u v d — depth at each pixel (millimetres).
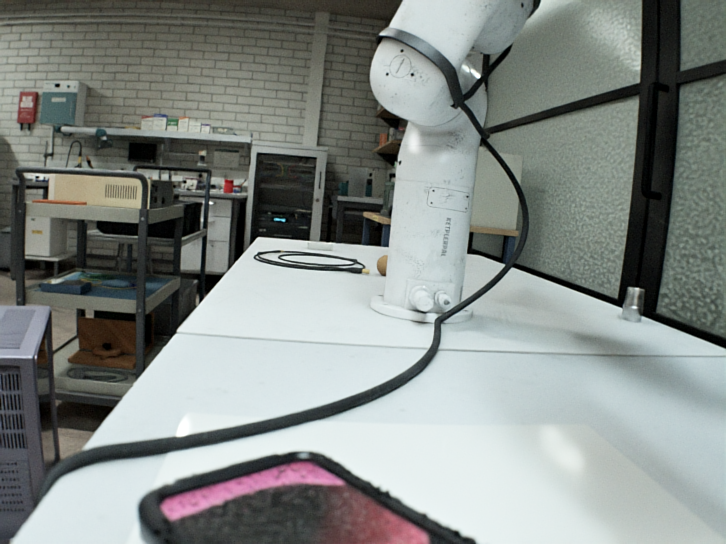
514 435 309
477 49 594
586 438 309
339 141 4656
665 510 223
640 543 197
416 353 474
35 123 4302
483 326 606
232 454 257
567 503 232
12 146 4300
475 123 571
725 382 438
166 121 4276
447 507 226
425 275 608
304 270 914
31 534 167
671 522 212
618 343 572
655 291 1069
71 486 206
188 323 499
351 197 3547
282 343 466
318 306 634
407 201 610
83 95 4255
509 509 226
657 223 1074
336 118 4623
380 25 4543
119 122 4405
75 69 4277
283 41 4467
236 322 522
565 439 306
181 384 344
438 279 610
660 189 1066
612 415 351
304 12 4448
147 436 265
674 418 347
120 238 2203
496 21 519
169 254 4629
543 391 396
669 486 248
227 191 3953
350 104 4620
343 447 278
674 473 263
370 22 4528
